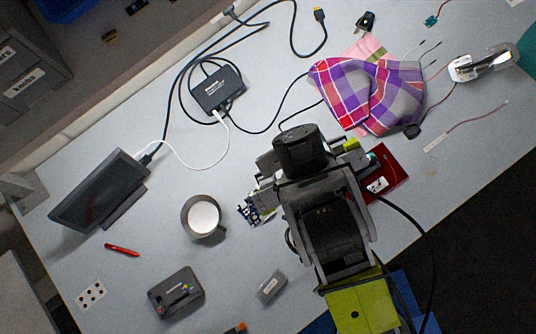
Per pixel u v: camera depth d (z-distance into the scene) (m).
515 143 0.954
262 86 1.051
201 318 0.954
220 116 1.047
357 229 0.499
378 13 1.055
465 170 0.954
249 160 1.016
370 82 1.014
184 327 0.954
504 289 1.690
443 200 0.946
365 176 0.970
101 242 1.016
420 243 1.761
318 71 1.019
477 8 1.029
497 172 0.946
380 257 0.937
